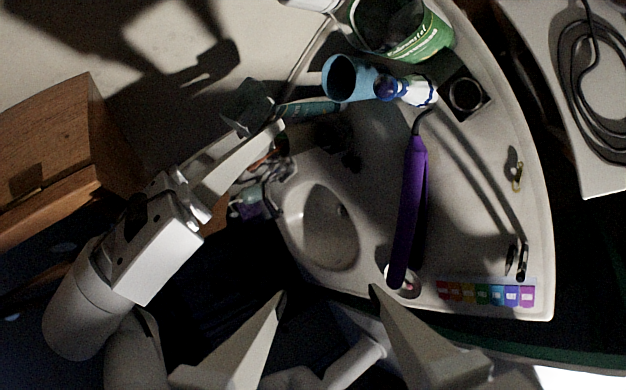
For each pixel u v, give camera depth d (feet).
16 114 0.187
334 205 2.619
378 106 1.074
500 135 0.628
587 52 0.221
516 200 0.655
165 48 0.498
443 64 0.690
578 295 1.573
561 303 1.852
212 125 1.229
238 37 0.643
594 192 0.369
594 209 1.096
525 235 0.650
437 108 0.816
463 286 0.932
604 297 1.149
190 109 0.941
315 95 1.346
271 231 6.900
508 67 1.742
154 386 0.376
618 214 0.966
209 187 0.489
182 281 5.461
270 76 1.025
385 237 1.438
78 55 0.272
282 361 5.751
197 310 5.296
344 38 0.816
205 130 1.239
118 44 0.353
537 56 0.392
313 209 2.878
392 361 1.841
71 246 0.559
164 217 0.390
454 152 0.838
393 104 0.995
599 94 0.248
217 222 3.071
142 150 0.992
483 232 0.836
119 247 0.400
